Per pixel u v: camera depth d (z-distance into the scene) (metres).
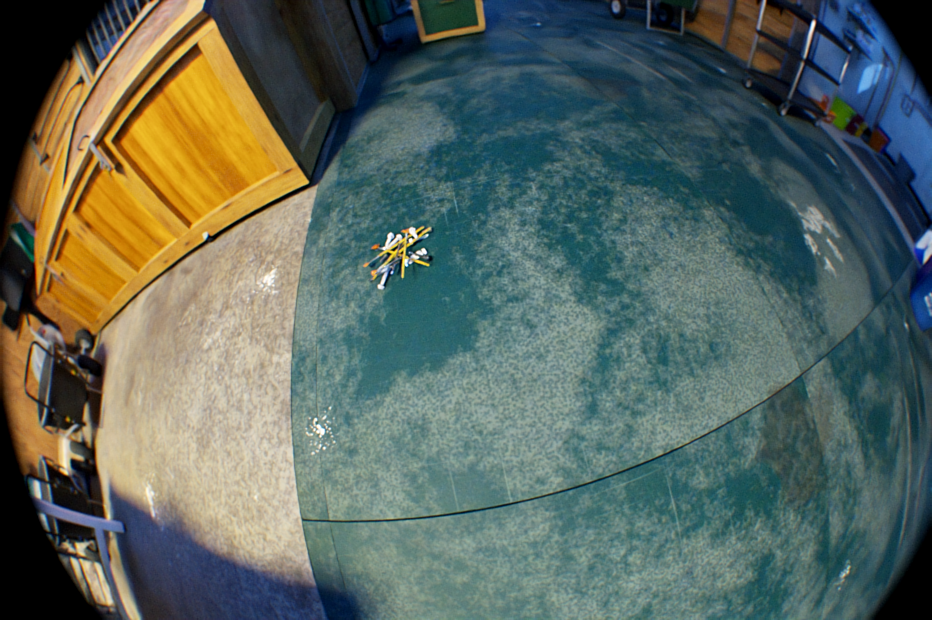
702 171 0.806
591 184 0.807
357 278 0.753
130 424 0.630
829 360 0.470
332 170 1.019
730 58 1.591
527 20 1.975
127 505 0.446
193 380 0.684
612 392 0.556
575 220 0.751
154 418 0.634
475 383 0.599
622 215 0.744
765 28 0.998
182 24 0.213
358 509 0.503
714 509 0.411
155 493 0.497
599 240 0.715
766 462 0.421
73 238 0.418
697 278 0.637
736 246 0.663
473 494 0.503
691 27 1.835
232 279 0.846
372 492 0.518
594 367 0.583
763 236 0.668
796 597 0.204
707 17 1.526
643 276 0.658
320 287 0.759
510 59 1.369
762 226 0.684
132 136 0.401
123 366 0.786
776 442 0.433
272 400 0.628
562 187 0.811
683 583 0.350
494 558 0.442
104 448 0.572
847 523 0.237
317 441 0.574
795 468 0.390
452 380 0.607
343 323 0.698
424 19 1.569
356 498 0.514
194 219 0.870
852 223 0.644
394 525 0.485
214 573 0.394
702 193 0.760
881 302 0.469
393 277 0.738
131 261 0.814
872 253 0.561
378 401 0.603
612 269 0.675
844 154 0.901
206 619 0.287
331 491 0.522
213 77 0.461
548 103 1.054
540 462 0.517
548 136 0.936
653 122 0.952
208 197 0.825
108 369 0.810
